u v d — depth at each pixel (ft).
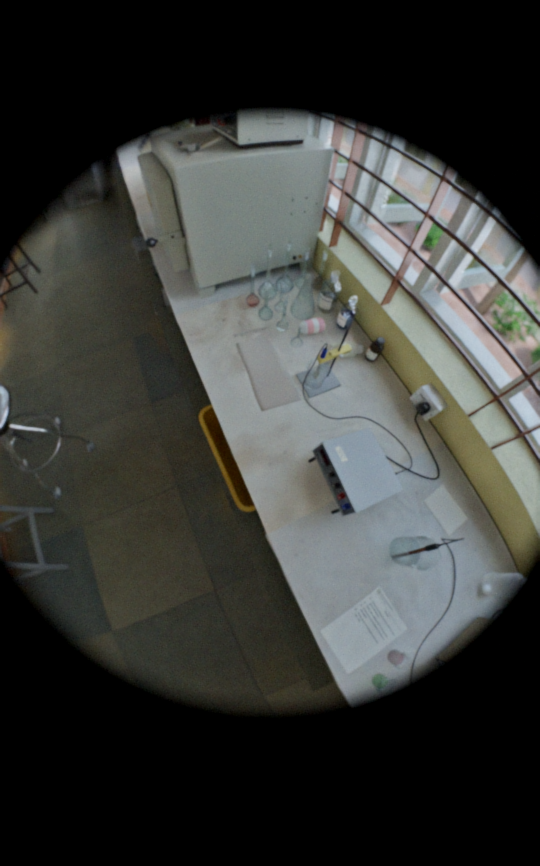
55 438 5.287
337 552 2.469
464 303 2.199
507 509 2.423
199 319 3.568
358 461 2.488
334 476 2.441
